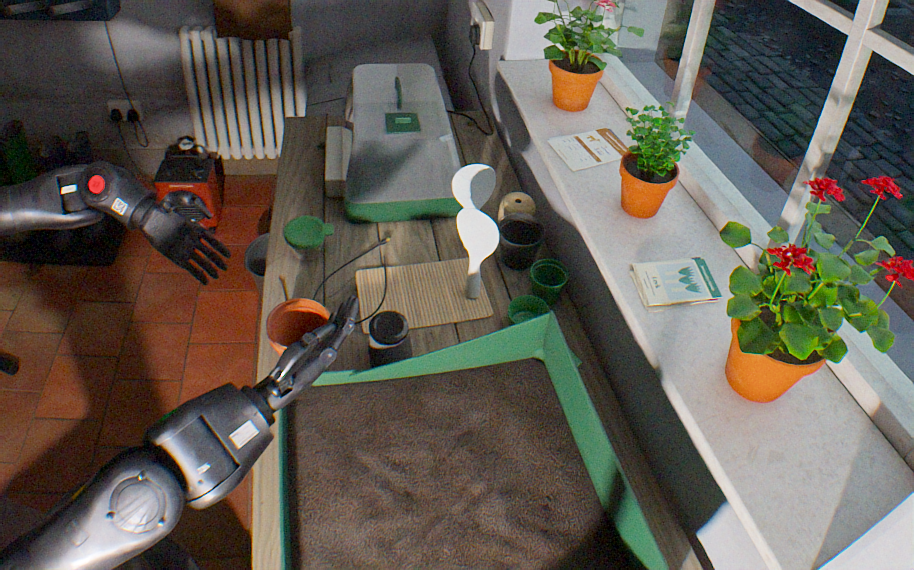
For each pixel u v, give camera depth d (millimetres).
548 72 1387
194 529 905
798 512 444
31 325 1242
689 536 567
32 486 833
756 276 563
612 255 826
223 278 1689
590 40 1101
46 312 1307
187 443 386
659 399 667
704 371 632
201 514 946
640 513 463
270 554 445
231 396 449
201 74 1908
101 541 287
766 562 403
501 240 967
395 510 511
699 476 563
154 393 1211
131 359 1283
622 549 496
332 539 460
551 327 722
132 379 1227
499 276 970
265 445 443
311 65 1970
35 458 898
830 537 413
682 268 801
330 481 524
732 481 484
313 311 745
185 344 1400
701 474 559
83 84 1844
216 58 1928
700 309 735
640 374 721
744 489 474
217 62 1942
